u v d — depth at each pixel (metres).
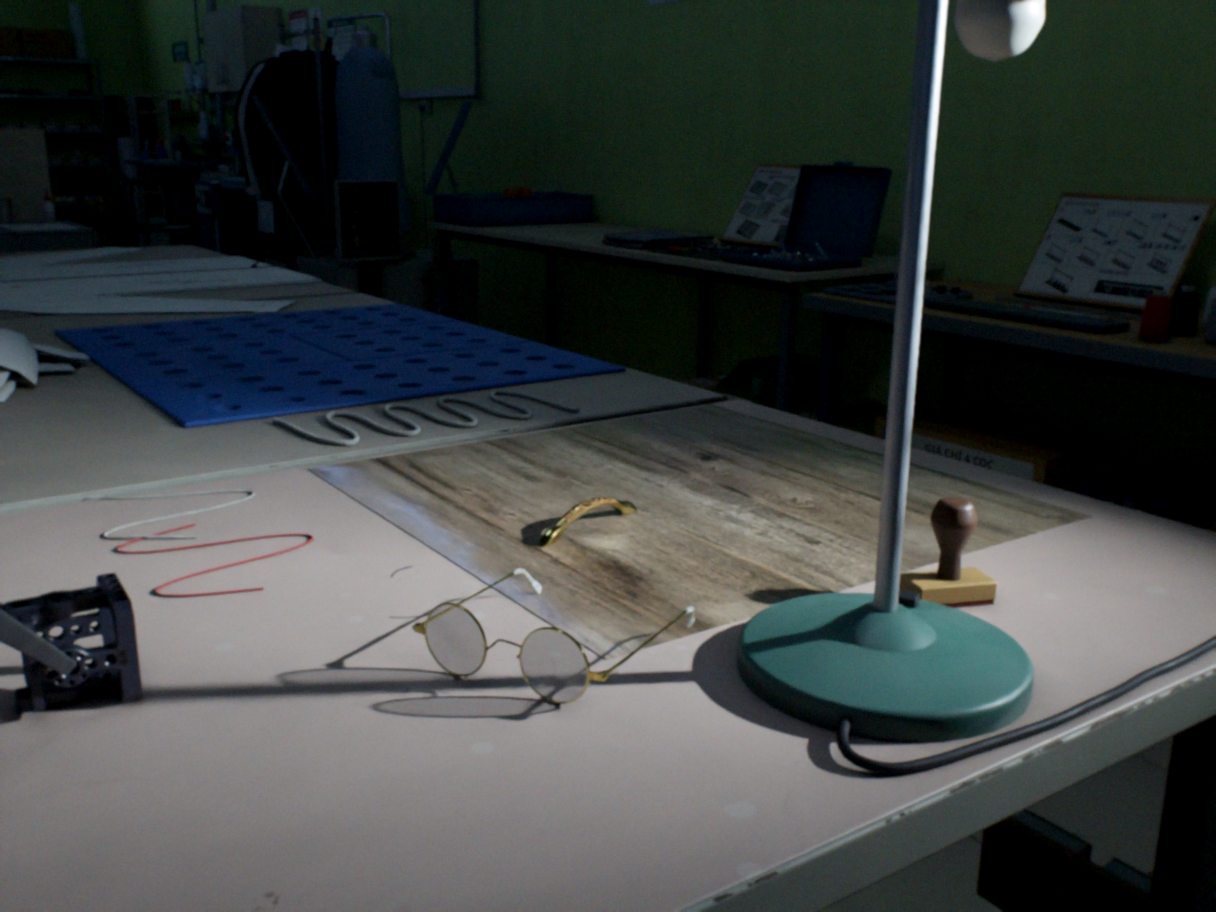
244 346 1.682
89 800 0.552
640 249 4.053
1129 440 3.323
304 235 5.407
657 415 1.312
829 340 3.328
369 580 0.824
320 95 5.606
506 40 5.767
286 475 1.074
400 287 5.458
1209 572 0.852
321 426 1.254
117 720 0.626
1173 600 0.800
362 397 1.365
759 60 4.328
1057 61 3.337
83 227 4.256
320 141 5.665
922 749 0.603
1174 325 2.650
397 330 1.830
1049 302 3.099
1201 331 2.724
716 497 1.016
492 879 0.495
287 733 0.614
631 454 1.151
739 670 0.686
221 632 0.737
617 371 1.550
